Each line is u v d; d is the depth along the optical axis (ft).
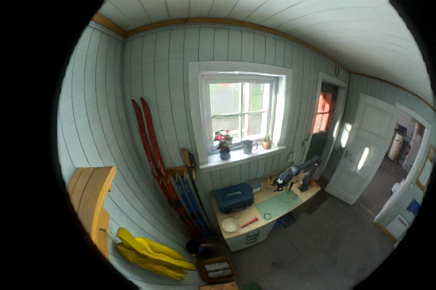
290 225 4.616
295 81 3.209
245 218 2.778
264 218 2.768
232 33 2.034
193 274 1.442
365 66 2.628
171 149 2.435
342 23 1.049
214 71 2.218
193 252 2.640
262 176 4.175
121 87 1.395
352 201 4.632
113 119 1.174
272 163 4.127
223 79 2.762
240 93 3.125
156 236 1.371
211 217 4.030
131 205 1.145
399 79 1.336
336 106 5.557
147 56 1.485
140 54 1.381
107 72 0.807
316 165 3.262
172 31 1.504
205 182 3.202
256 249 3.523
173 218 2.907
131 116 1.738
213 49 2.051
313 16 1.250
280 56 2.705
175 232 2.461
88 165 0.395
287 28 2.074
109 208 0.527
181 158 2.625
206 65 2.093
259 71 2.611
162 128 2.184
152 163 2.162
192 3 1.012
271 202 3.294
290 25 1.883
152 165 2.170
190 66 1.966
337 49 2.429
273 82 3.323
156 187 2.545
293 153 4.348
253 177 3.981
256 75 2.999
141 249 0.513
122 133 1.472
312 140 5.623
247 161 3.504
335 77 4.094
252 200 3.153
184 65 1.935
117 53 0.935
